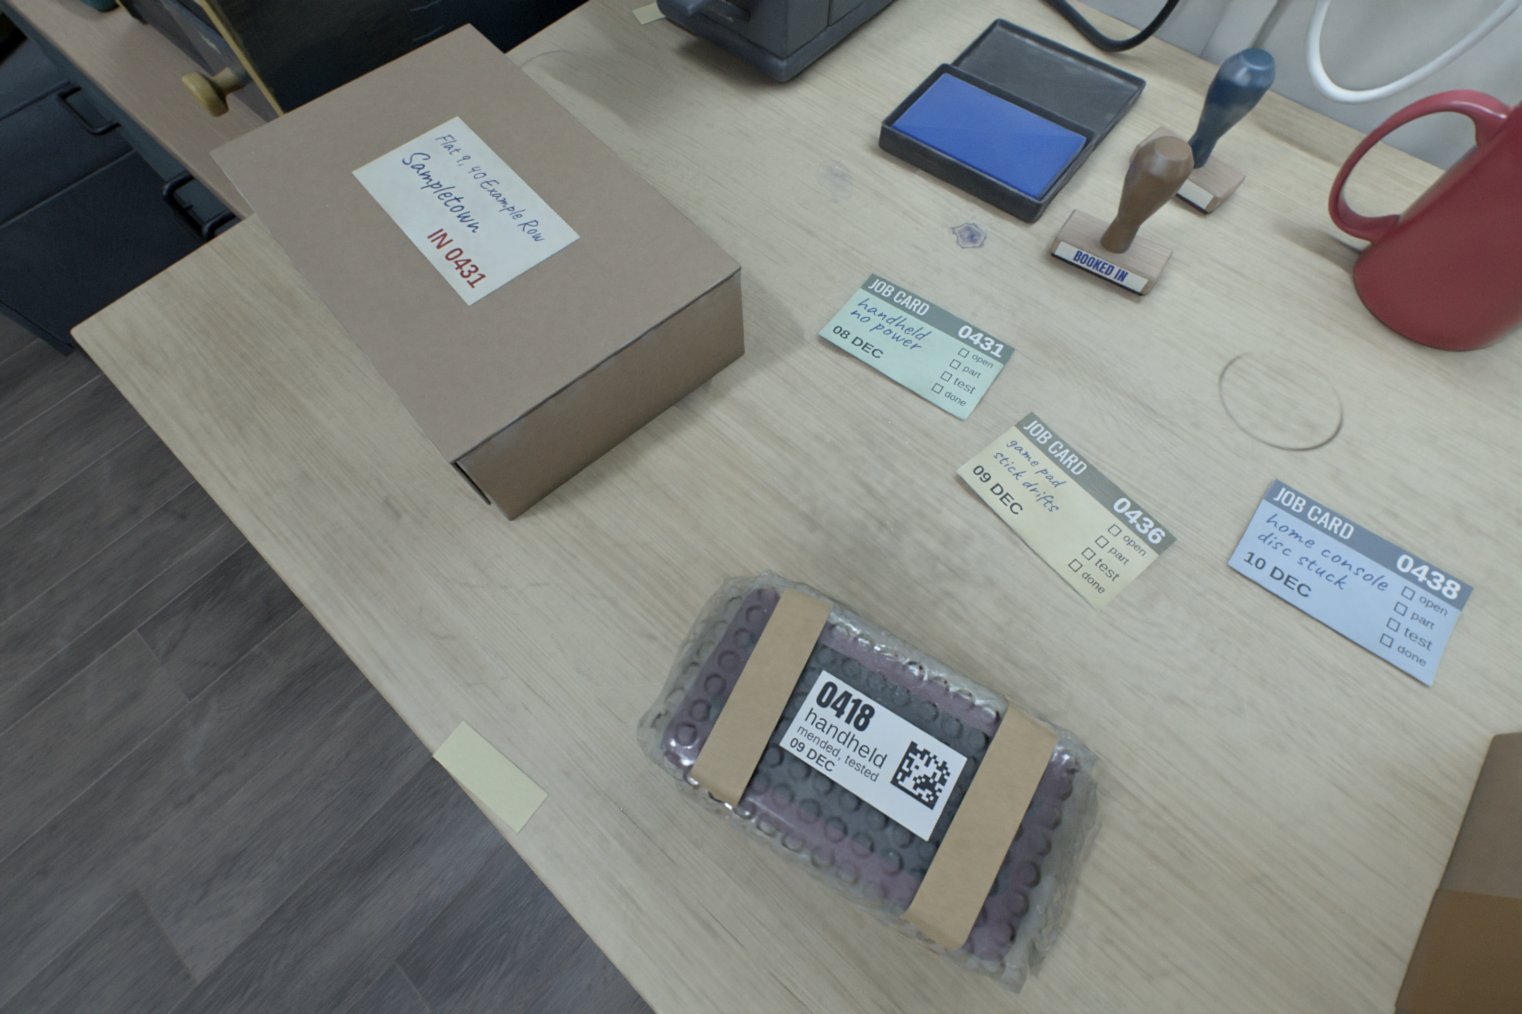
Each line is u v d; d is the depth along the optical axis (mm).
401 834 1058
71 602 1217
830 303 366
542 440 290
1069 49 432
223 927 1013
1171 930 250
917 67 441
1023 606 299
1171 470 324
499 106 340
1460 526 310
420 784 1087
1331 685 283
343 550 314
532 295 292
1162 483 321
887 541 312
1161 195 317
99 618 1204
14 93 1114
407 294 294
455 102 342
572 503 322
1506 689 281
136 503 1292
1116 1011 240
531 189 317
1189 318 358
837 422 337
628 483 326
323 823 1066
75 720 1135
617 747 278
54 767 1106
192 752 1112
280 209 315
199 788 1090
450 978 982
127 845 1059
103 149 1211
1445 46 377
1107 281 369
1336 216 360
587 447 317
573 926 1005
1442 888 251
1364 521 312
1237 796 267
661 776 274
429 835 1057
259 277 380
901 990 244
